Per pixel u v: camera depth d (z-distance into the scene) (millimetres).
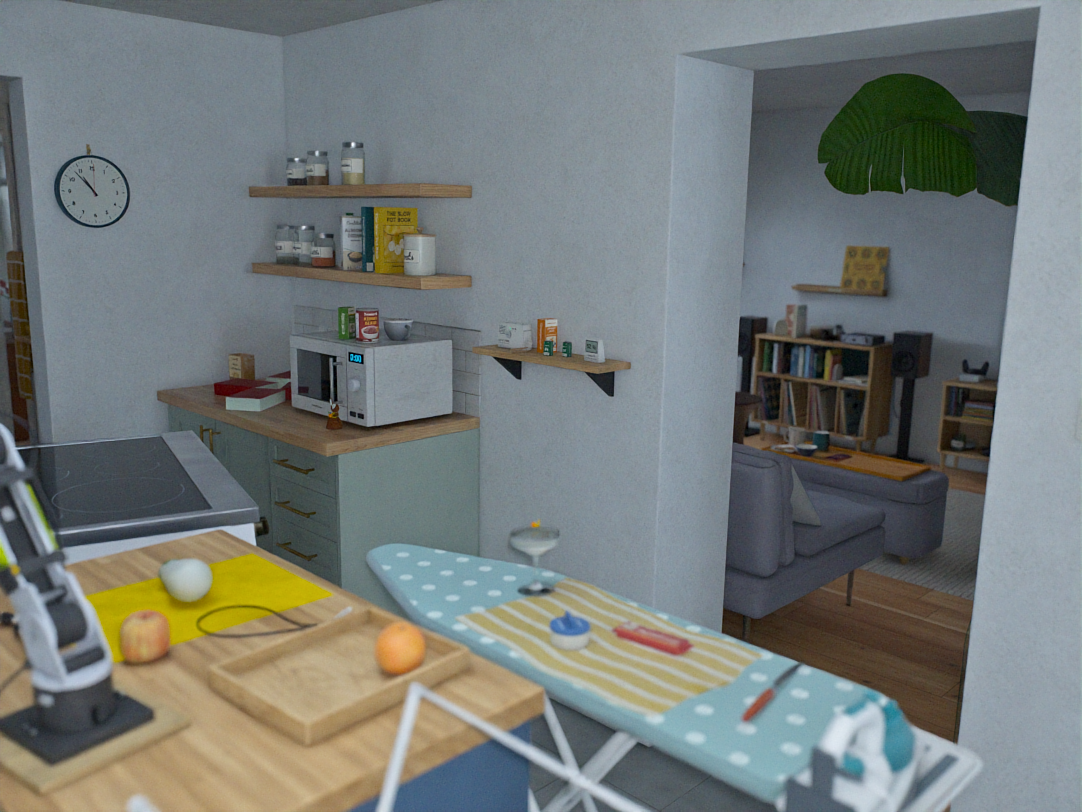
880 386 6493
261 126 3880
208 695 1367
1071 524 2014
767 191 7129
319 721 1245
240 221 3876
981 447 6226
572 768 1826
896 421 6649
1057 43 1918
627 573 2923
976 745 2220
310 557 3060
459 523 3319
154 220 3628
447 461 3236
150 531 2125
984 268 6106
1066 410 1993
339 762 1205
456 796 1348
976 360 6214
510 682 1420
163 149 3612
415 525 3177
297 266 3636
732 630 3777
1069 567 2028
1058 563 2042
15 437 5836
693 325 2795
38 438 4832
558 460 3072
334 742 1250
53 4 3272
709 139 2716
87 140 3415
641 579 2886
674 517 2873
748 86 2813
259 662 1440
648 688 1474
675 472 2842
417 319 3495
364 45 3509
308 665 1450
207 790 1142
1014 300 2037
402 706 1345
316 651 1497
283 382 3757
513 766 1426
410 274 3206
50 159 3338
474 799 1376
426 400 3208
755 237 7250
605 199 2796
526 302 3083
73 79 3353
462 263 3279
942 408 6082
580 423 2982
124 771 1178
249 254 3926
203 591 1661
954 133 2757
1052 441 2020
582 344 2934
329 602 1702
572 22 2799
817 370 6719
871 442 6704
